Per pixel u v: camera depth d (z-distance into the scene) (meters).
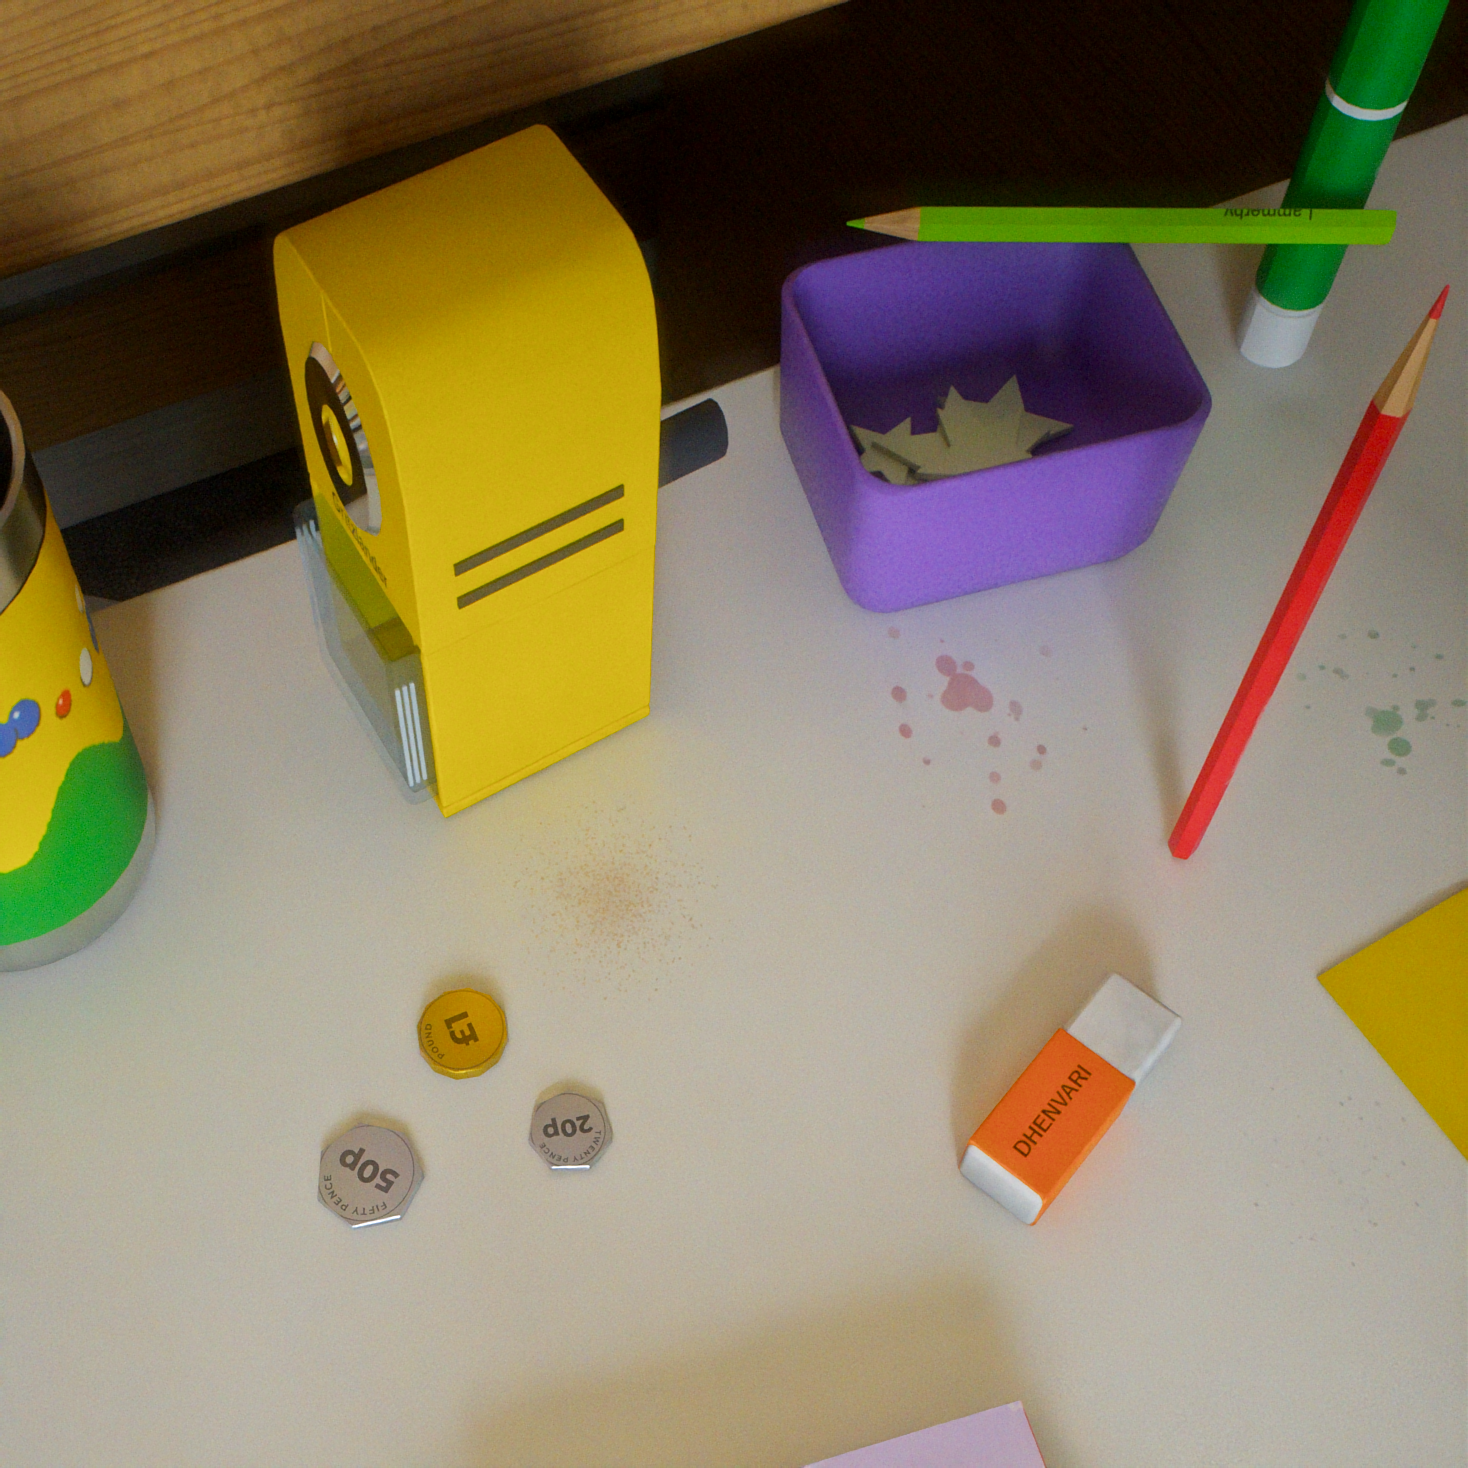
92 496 1.417
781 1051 0.364
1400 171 0.473
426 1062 0.365
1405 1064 0.359
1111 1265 0.343
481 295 0.299
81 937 0.373
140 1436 0.332
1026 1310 0.340
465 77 0.381
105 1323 0.342
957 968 0.372
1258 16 0.716
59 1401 0.336
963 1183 0.351
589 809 0.391
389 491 0.315
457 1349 0.339
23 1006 0.372
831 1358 0.336
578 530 0.339
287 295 0.320
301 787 0.395
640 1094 0.361
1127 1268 0.343
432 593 0.331
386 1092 0.362
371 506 0.325
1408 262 0.458
